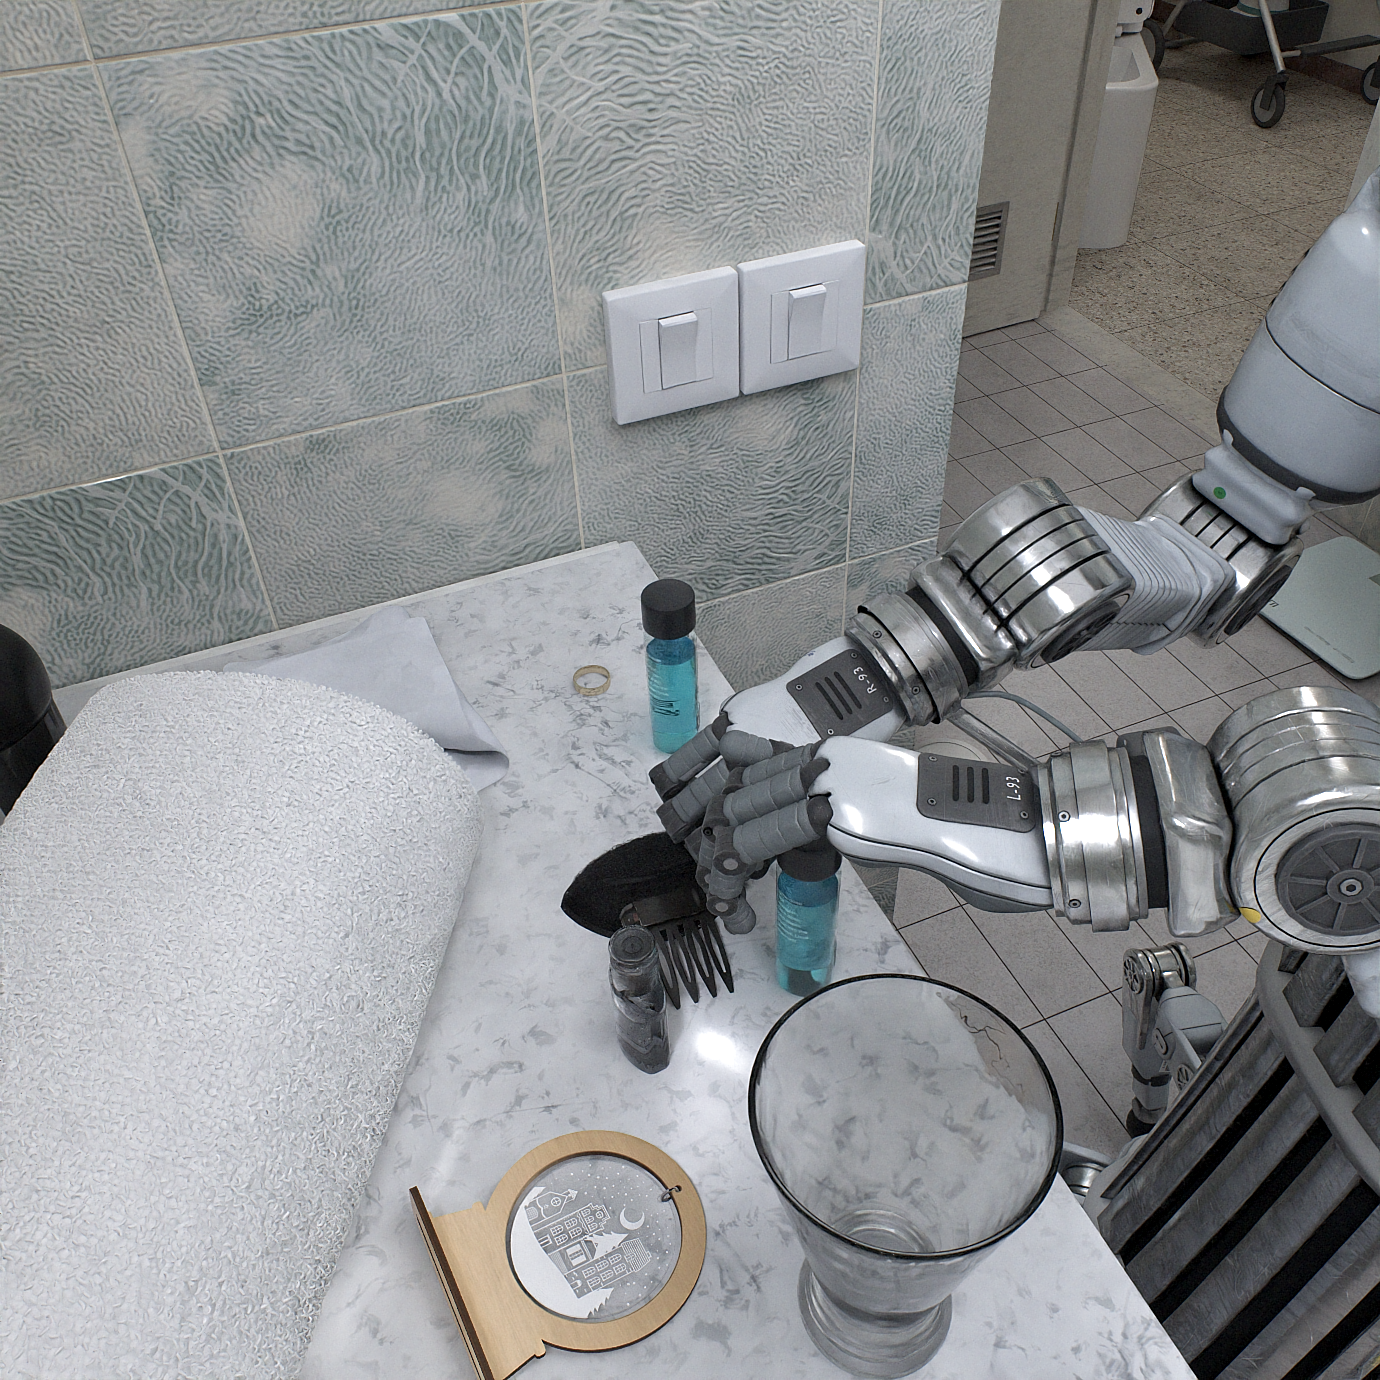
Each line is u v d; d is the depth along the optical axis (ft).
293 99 2.016
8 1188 1.306
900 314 2.735
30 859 1.675
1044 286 9.935
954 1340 1.530
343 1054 1.597
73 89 1.892
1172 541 2.467
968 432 8.720
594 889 1.990
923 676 1.805
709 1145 1.729
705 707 2.392
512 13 2.064
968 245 2.694
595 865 2.032
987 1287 1.575
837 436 2.875
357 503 2.504
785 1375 1.507
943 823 1.393
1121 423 8.739
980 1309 1.556
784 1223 1.645
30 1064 1.416
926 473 3.053
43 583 2.351
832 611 3.220
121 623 2.464
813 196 2.480
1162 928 5.542
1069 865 1.347
